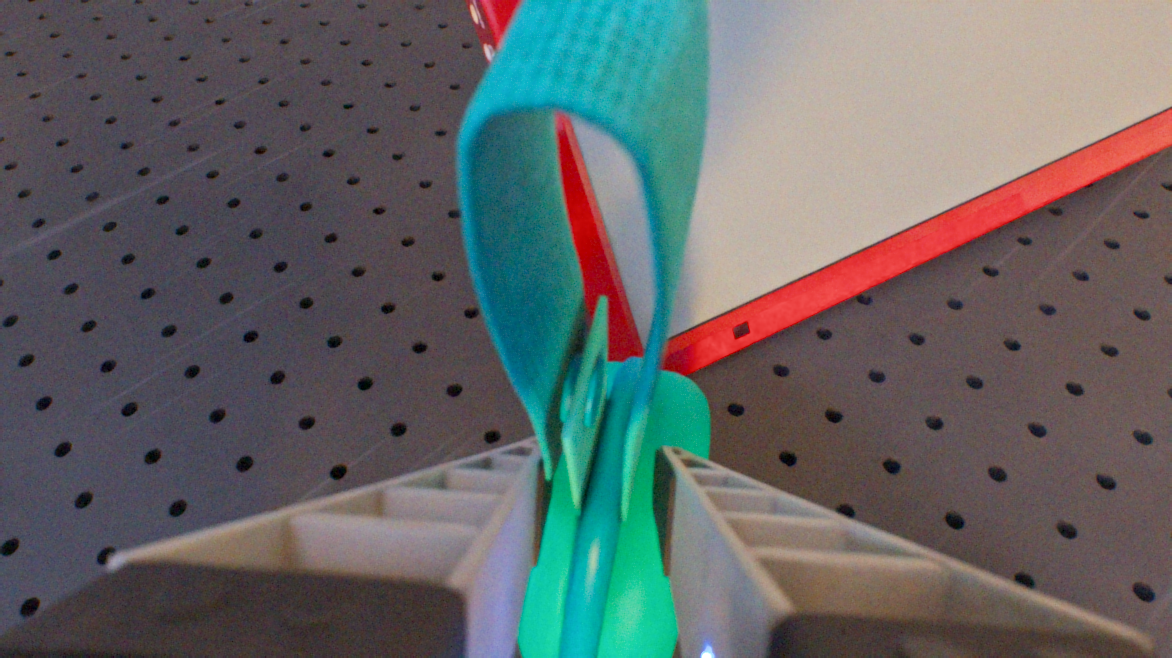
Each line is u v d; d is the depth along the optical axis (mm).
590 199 205
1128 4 252
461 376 248
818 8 213
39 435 241
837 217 242
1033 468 221
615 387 139
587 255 210
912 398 236
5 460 236
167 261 283
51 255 290
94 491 229
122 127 332
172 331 269
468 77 343
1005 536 210
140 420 243
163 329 265
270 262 281
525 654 149
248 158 316
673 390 157
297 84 345
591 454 129
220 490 227
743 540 79
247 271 279
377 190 302
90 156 321
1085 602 198
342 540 66
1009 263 267
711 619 71
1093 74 258
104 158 320
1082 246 270
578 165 200
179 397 247
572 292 99
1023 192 260
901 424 231
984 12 233
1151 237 271
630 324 225
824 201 238
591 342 103
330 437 236
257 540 63
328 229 290
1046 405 233
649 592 132
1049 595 200
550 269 87
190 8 387
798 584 64
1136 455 222
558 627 137
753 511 94
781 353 248
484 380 247
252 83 347
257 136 324
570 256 96
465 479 95
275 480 228
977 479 220
